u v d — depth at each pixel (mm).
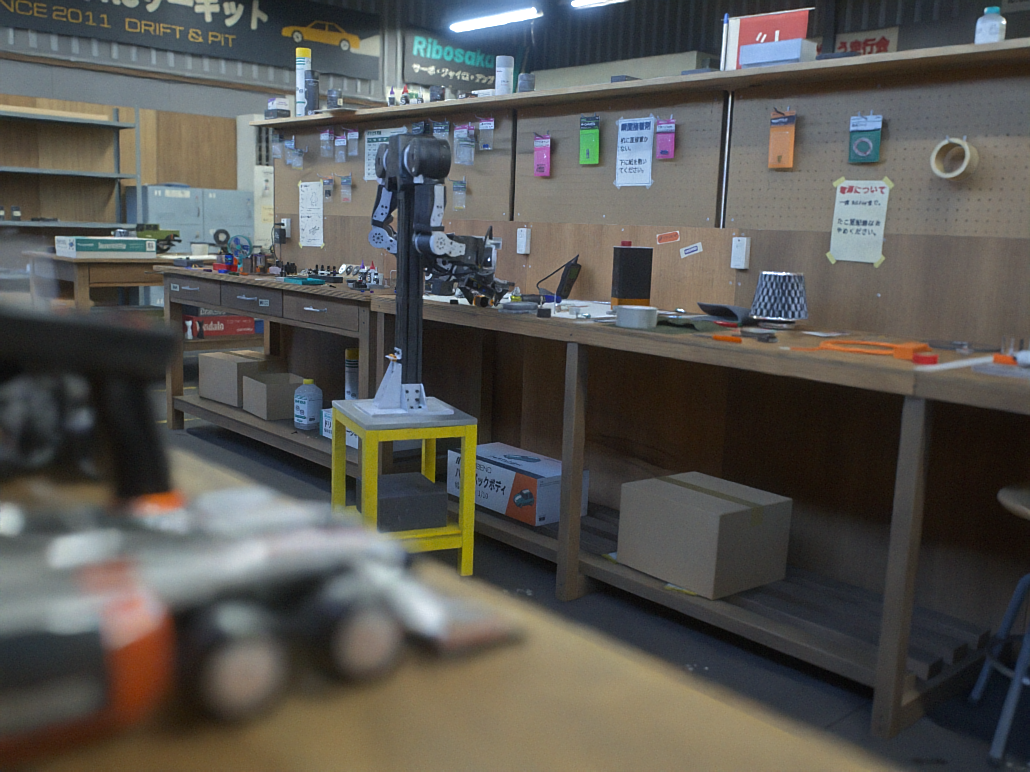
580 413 2609
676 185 3049
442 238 2597
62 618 446
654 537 2591
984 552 2440
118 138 7849
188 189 7854
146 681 461
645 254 2938
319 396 3988
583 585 2721
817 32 8404
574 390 2586
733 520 2455
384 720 493
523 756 465
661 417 3171
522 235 3550
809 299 2741
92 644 442
